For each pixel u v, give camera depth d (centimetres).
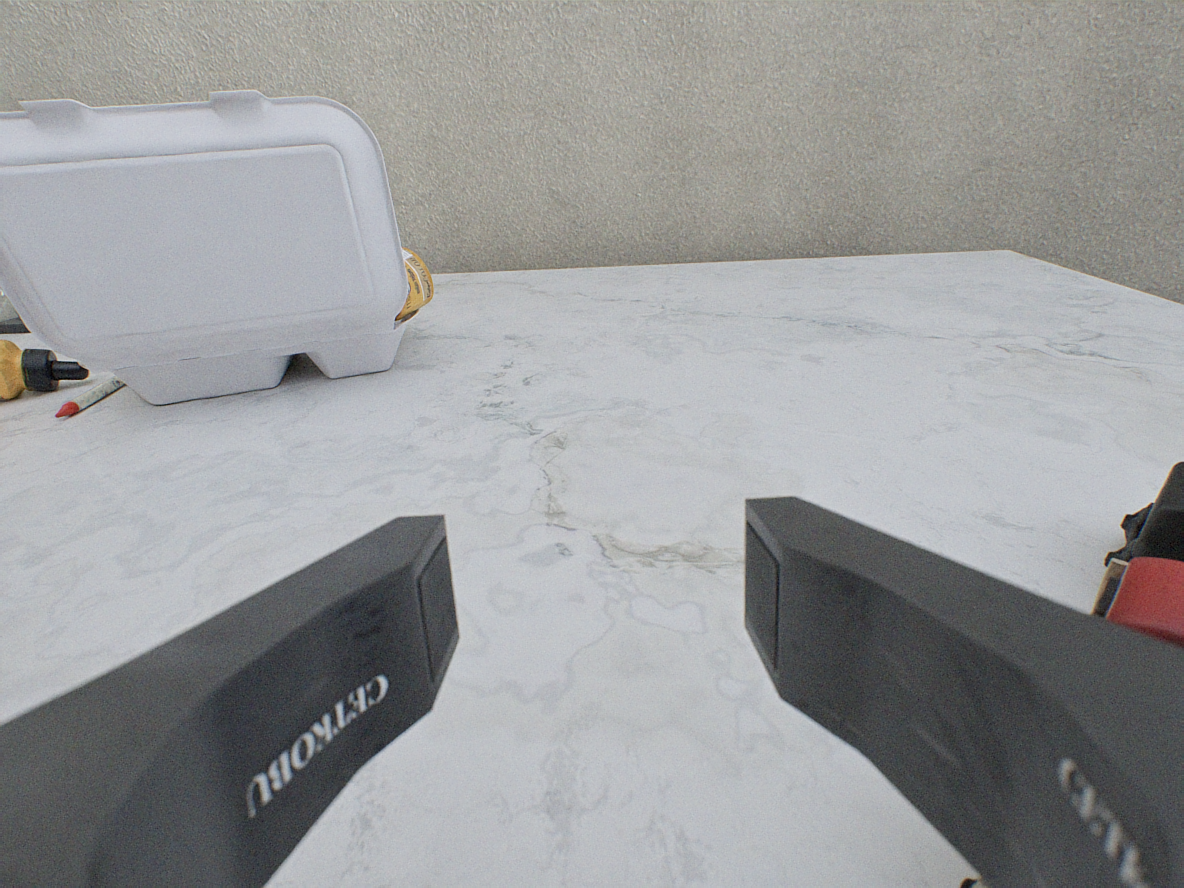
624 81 78.7
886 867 13.2
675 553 23.8
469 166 86.7
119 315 35.6
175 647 6.4
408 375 46.2
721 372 41.8
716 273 73.0
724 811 14.5
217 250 35.1
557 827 14.4
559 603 21.6
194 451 36.1
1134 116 72.7
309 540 26.5
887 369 40.1
